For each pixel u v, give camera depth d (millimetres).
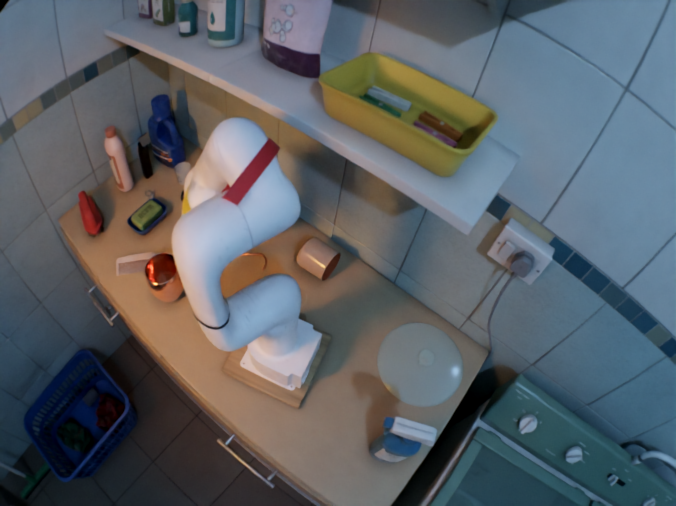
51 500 1101
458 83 578
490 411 882
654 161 436
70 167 913
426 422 836
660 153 421
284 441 766
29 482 1071
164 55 635
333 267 1012
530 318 806
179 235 428
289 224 505
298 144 912
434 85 572
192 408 1544
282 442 764
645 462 809
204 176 533
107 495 1222
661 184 447
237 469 1438
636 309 604
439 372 897
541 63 468
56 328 1169
